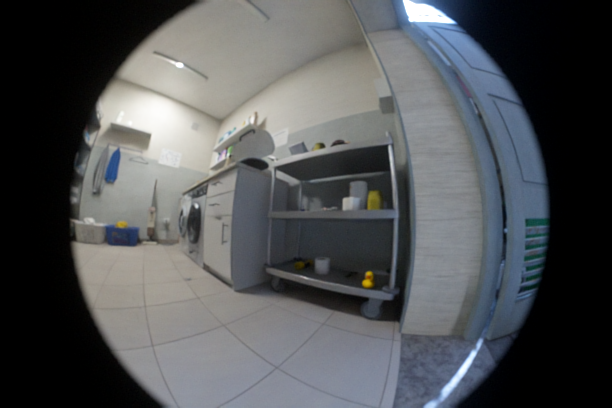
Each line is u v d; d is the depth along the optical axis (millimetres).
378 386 232
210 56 1180
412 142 535
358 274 936
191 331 391
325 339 494
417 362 281
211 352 324
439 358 256
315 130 1359
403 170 923
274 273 908
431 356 282
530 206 166
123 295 354
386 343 427
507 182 246
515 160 208
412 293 484
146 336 238
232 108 2501
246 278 978
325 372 317
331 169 1016
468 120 347
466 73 277
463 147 404
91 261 358
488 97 239
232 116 2546
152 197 1755
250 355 364
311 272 980
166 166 1941
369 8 395
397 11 328
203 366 251
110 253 703
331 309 754
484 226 339
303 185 1365
